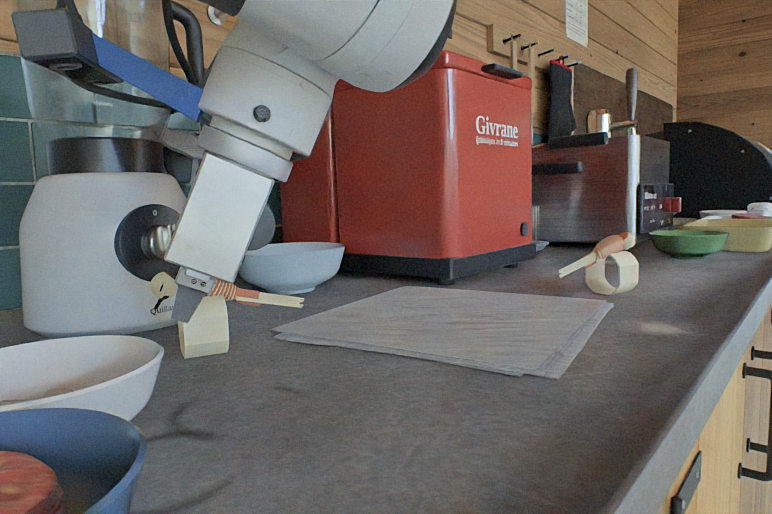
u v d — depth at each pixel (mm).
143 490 217
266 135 355
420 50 299
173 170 677
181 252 333
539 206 1043
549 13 1702
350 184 743
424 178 656
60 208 447
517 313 487
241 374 359
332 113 766
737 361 444
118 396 237
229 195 335
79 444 195
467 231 667
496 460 231
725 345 389
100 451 190
